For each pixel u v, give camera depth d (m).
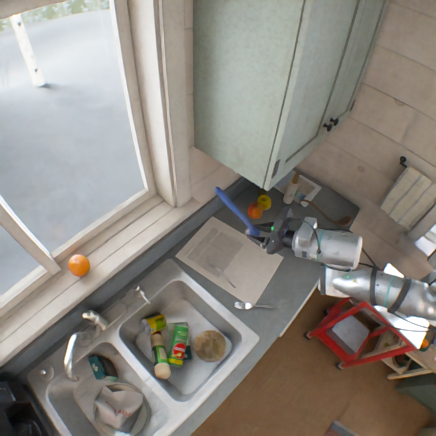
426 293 0.486
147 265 1.029
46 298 0.697
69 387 0.804
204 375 0.932
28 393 0.630
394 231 1.240
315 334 1.534
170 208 0.968
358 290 0.625
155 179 0.943
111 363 0.921
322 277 0.720
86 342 0.805
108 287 0.888
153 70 0.551
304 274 1.048
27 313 0.655
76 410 0.747
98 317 0.781
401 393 1.322
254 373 1.523
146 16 0.444
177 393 0.839
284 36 0.394
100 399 0.774
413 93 0.784
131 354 0.805
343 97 0.834
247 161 0.697
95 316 0.763
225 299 0.969
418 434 1.085
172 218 0.937
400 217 1.088
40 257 0.658
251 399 1.405
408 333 0.875
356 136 1.117
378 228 1.319
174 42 0.500
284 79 0.459
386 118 0.944
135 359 0.794
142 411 0.806
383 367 1.489
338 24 0.443
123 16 0.462
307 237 0.635
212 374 0.876
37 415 0.579
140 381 0.897
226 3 0.419
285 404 1.376
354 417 1.272
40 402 0.637
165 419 0.791
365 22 0.565
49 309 0.675
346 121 1.110
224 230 1.188
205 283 1.011
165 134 0.700
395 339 1.431
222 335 0.992
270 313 0.934
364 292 0.610
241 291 0.993
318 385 1.450
